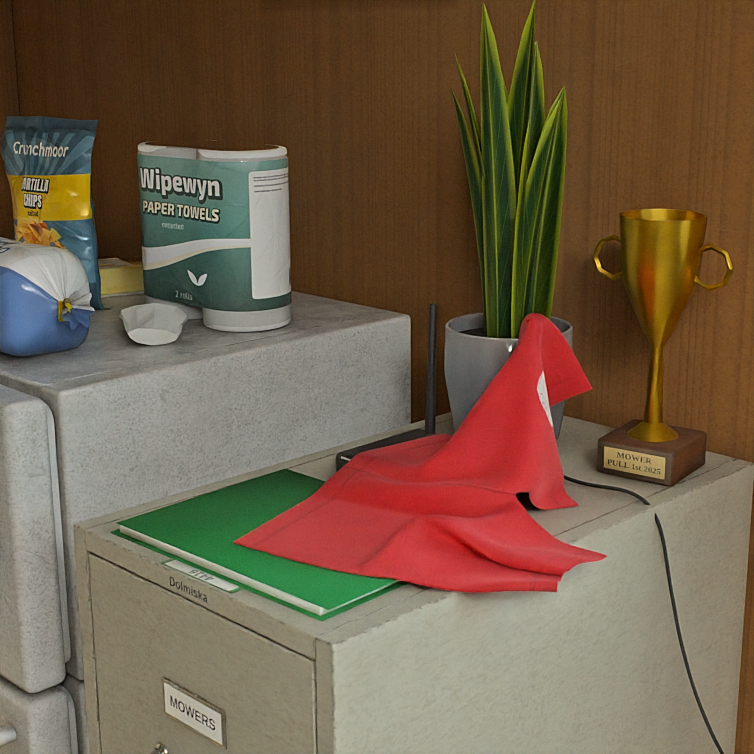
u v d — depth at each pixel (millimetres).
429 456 1409
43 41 2400
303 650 1098
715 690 1531
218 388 1579
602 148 1585
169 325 1645
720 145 1472
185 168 1681
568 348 1399
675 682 1464
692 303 1536
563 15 1589
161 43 2154
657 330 1422
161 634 1250
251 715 1169
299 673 1108
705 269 1515
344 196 1915
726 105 1458
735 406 1521
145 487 1530
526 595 1241
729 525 1485
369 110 1848
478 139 1517
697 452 1465
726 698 1554
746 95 1439
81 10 2297
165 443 1539
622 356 1620
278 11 1942
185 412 1551
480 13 1677
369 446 1451
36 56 2426
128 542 1282
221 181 1644
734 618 1532
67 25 2336
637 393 1615
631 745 1422
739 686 1588
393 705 1135
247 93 2025
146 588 1254
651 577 1389
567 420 1662
